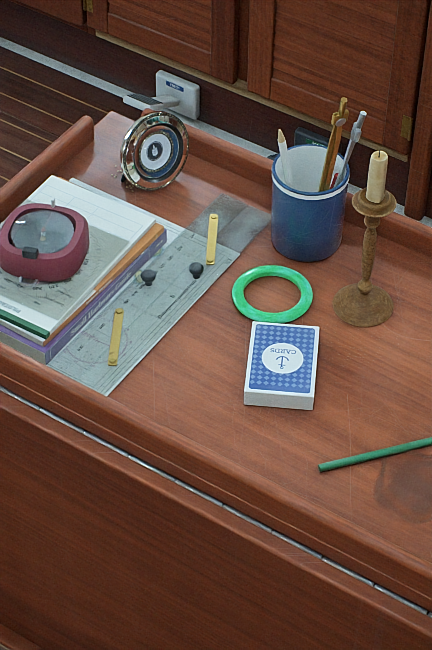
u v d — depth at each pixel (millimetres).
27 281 1492
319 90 2657
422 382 1451
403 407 1430
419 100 2531
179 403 1431
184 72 2838
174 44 2780
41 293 1481
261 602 1402
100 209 1565
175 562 1446
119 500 1433
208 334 1492
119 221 1553
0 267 1506
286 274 1540
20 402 1454
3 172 2789
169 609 1510
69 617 1648
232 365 1464
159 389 1443
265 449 1394
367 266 1476
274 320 1496
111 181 1647
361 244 1582
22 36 3034
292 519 1329
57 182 1594
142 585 1511
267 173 1629
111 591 1556
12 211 1610
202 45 2749
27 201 1573
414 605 1299
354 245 1581
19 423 1450
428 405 1432
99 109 2917
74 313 1474
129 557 1490
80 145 1674
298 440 1401
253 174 1642
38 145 2842
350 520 1339
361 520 1340
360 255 1571
